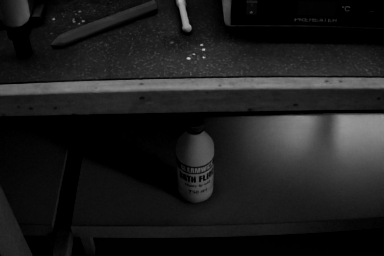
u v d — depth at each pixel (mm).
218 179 1208
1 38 521
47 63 486
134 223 1124
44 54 496
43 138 1312
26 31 472
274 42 502
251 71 470
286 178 1205
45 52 499
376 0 476
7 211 731
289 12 489
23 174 1226
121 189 1192
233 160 1249
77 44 506
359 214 1123
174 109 471
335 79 461
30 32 480
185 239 1257
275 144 1283
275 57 484
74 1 567
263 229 1125
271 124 1333
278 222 1117
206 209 1148
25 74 475
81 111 472
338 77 464
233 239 1254
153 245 1246
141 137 1309
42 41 512
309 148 1271
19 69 481
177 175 1138
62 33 521
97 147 1287
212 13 540
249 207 1149
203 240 1254
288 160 1244
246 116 1356
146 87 457
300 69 471
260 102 466
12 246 758
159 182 1205
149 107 469
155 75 468
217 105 468
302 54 488
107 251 1234
